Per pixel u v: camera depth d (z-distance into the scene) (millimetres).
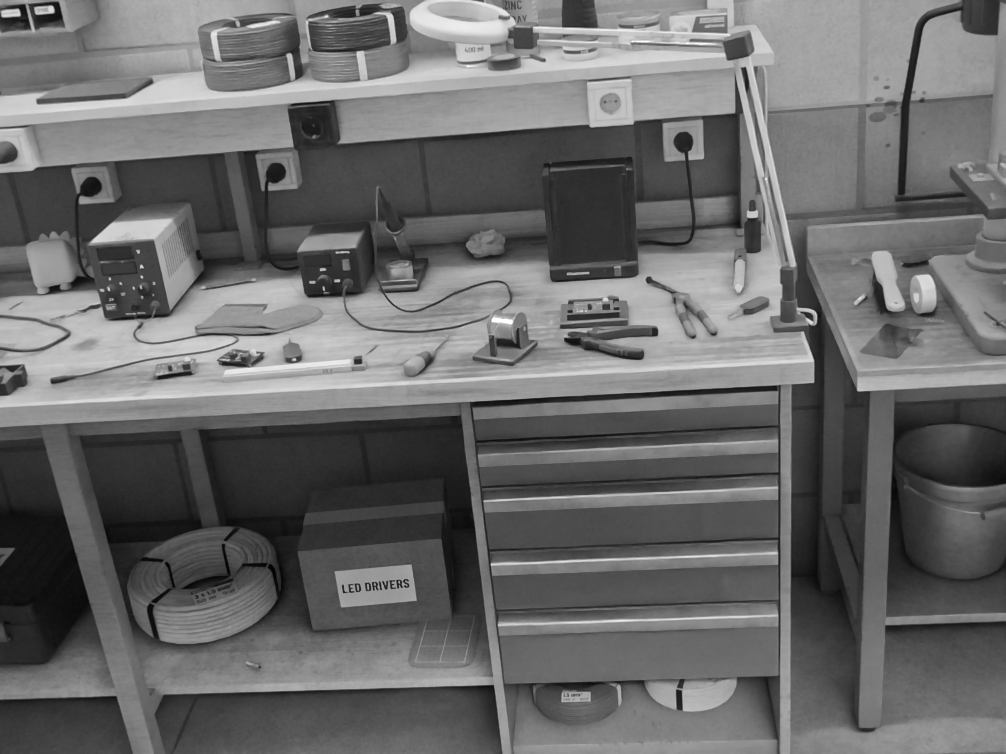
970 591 2486
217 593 2601
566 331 2153
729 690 2478
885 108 2471
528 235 2616
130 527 3037
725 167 2545
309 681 2461
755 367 1966
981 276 2312
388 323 2263
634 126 2524
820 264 2539
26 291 2618
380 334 2221
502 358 2052
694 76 2231
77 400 2088
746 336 2062
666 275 2347
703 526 2145
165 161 2626
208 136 2343
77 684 2524
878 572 2301
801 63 2445
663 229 2586
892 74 2441
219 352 2217
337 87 2250
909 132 2488
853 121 2487
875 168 2524
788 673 2267
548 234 2337
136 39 2518
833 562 2683
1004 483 2392
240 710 2710
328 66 2277
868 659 2387
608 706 2465
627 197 2298
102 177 2602
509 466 2121
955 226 2542
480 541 2191
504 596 2238
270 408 2060
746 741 2380
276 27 2276
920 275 2259
